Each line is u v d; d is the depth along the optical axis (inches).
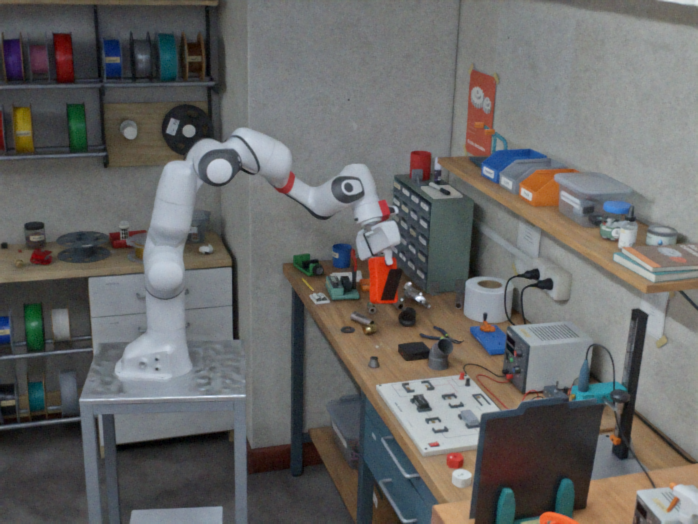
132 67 143.52
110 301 143.46
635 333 84.41
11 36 141.07
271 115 131.61
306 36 129.31
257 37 127.37
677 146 89.74
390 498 97.73
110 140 149.77
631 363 85.87
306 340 145.31
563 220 95.58
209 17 148.69
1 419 147.31
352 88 133.79
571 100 107.53
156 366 107.74
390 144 138.42
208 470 150.54
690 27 86.59
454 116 139.50
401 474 98.00
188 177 102.16
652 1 91.73
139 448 156.14
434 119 139.16
